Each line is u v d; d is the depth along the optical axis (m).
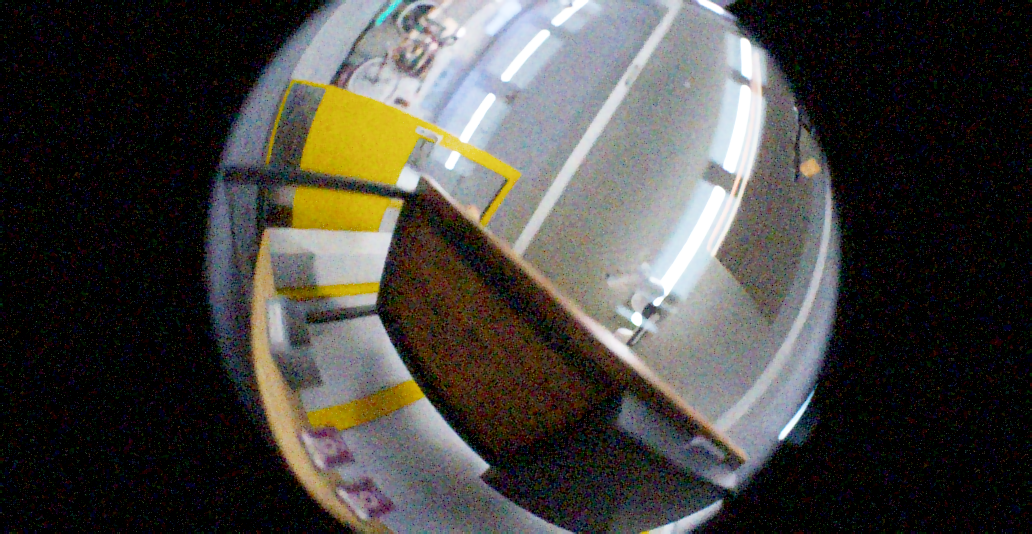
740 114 0.932
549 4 2.414
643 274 0.725
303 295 0.631
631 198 1.832
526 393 0.464
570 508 0.244
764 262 0.931
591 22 2.049
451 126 3.693
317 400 0.364
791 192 0.607
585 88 2.320
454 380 0.600
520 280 0.470
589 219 2.055
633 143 1.775
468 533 0.207
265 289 0.200
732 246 1.151
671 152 1.574
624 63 1.453
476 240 0.534
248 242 0.269
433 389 0.659
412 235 0.692
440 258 0.608
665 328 1.652
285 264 0.512
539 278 0.466
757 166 0.887
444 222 0.587
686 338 1.525
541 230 2.322
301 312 0.314
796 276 0.689
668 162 1.605
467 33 2.666
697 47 0.975
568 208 2.164
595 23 2.016
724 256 1.205
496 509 0.369
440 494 0.353
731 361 1.185
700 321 1.459
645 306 0.784
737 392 1.035
